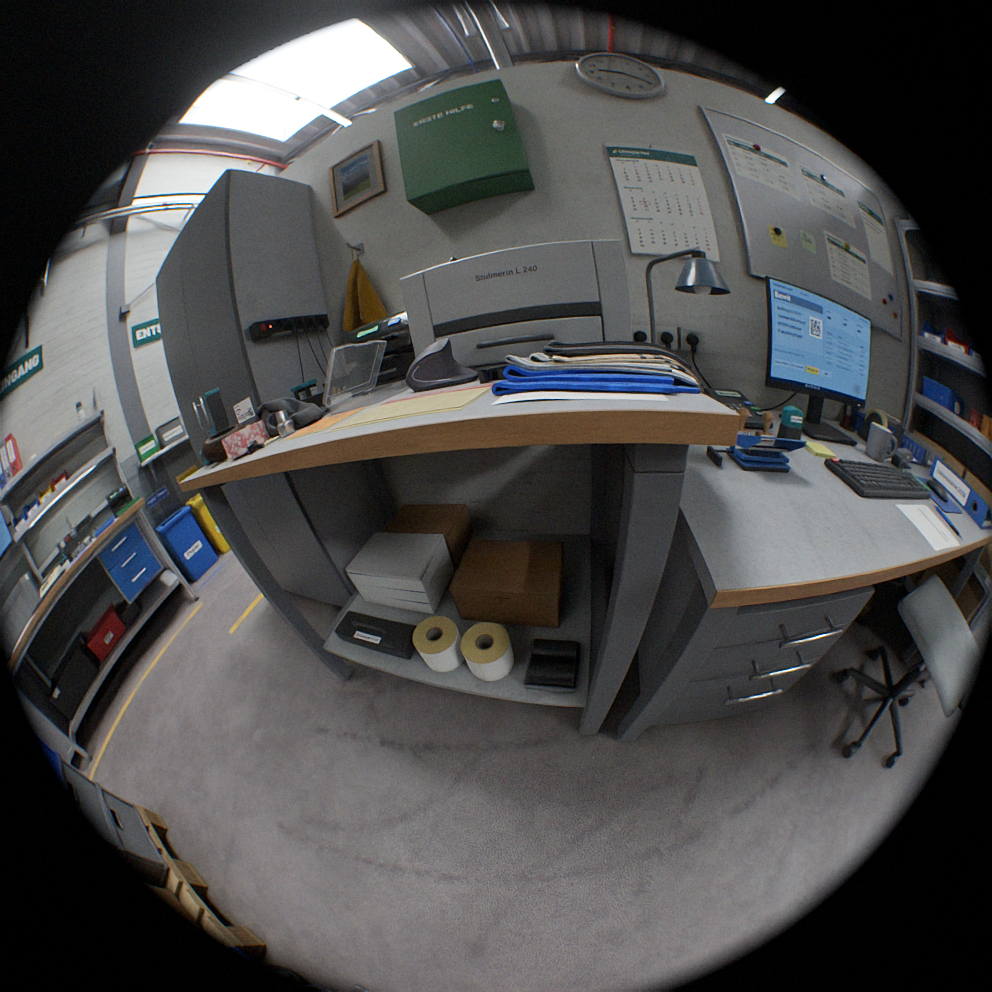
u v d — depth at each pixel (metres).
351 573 0.897
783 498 0.297
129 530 0.870
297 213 0.543
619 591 0.314
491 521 1.257
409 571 0.846
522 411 0.202
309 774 0.573
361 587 0.934
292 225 0.553
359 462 1.165
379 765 0.636
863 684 0.318
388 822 0.471
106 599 0.786
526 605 0.758
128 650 0.853
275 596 0.667
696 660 0.332
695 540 0.279
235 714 0.718
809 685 0.481
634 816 0.415
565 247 0.334
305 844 0.343
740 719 0.532
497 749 0.675
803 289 0.306
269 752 0.612
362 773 0.607
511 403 0.232
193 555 1.584
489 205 0.574
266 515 0.962
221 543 1.874
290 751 0.635
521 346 0.446
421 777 0.607
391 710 0.812
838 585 0.165
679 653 0.338
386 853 0.379
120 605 0.872
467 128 0.316
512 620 0.812
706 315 0.611
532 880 0.309
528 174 0.427
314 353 0.794
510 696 0.634
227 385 0.648
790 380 0.465
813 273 0.326
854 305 0.280
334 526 1.027
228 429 0.438
